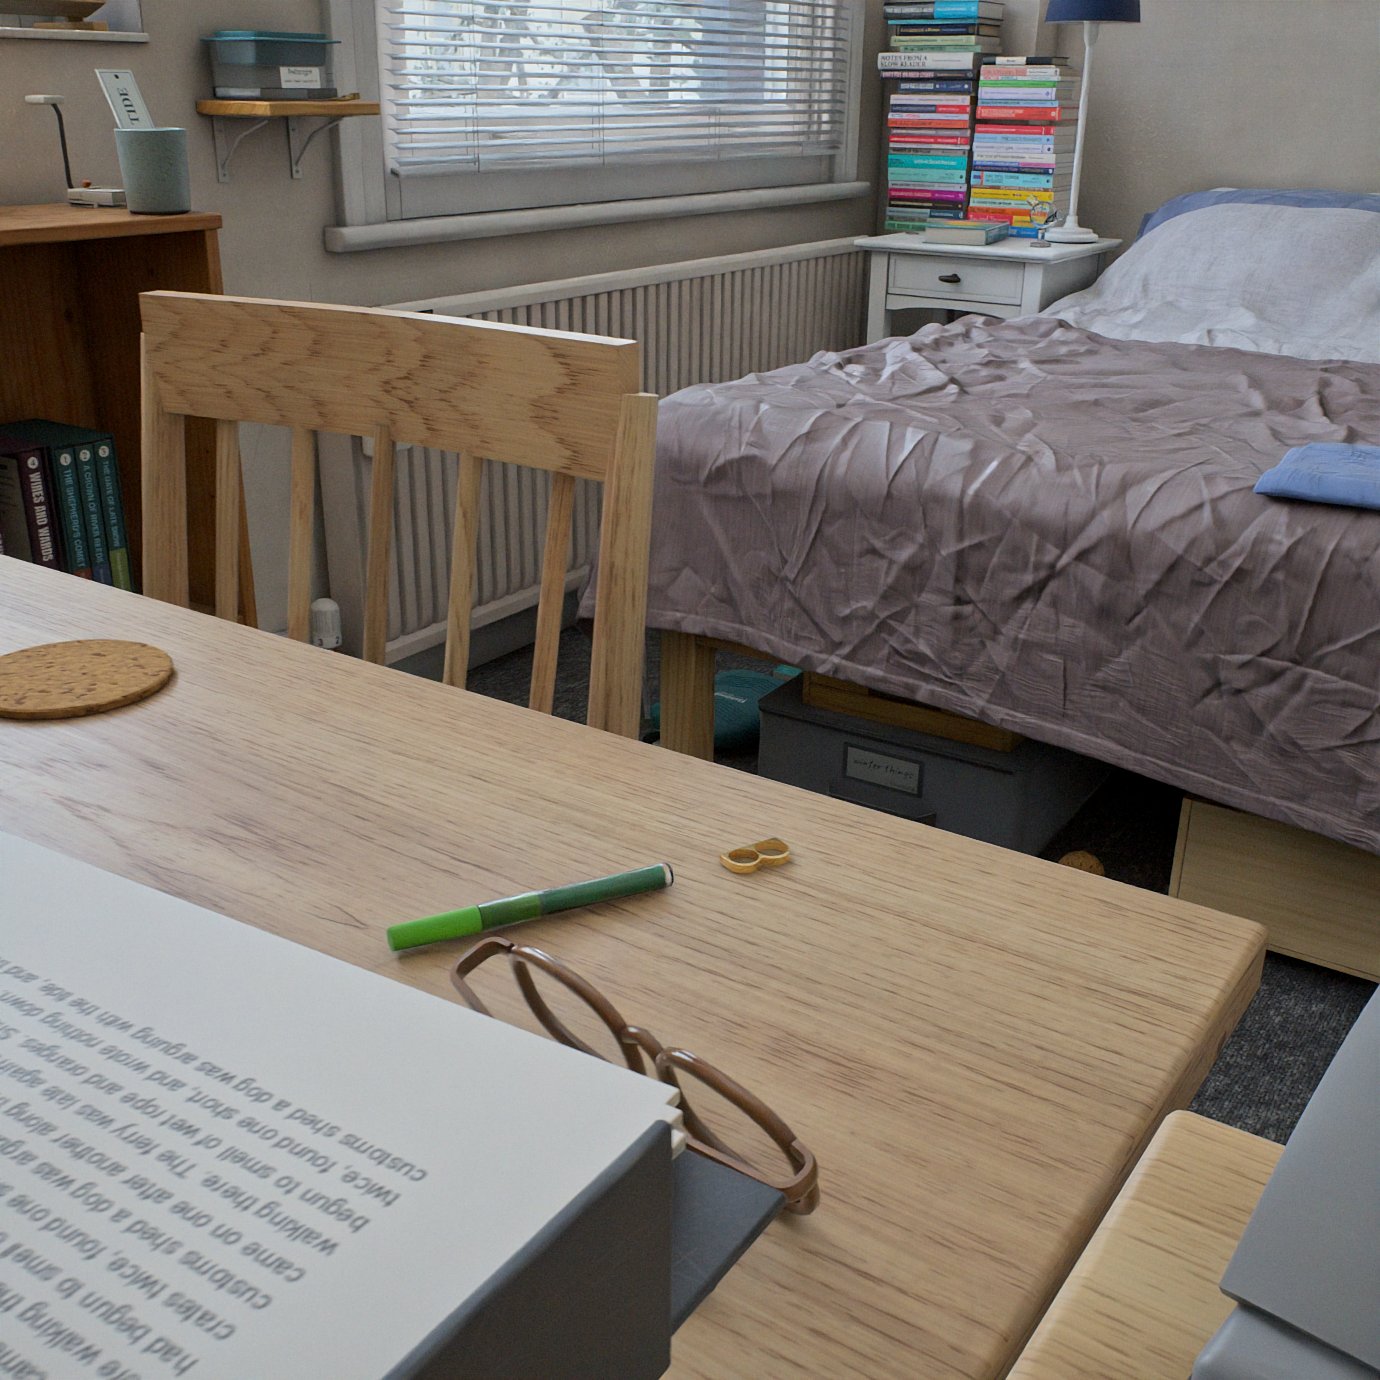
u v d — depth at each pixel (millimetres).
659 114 2857
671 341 2929
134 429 1965
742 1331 346
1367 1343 213
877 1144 408
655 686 2706
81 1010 289
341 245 2276
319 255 2293
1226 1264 285
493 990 475
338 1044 280
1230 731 1669
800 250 3245
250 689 707
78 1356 211
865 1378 334
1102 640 1731
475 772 625
